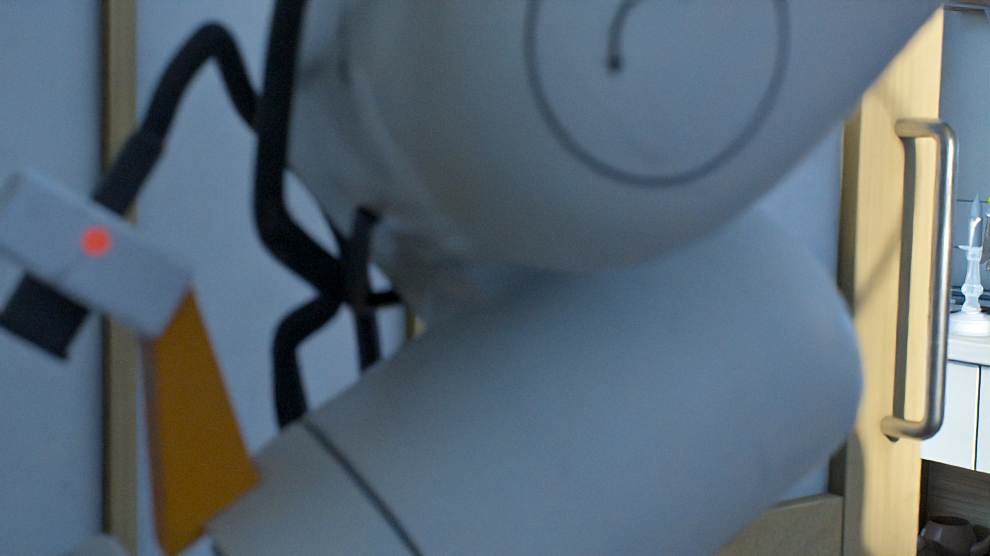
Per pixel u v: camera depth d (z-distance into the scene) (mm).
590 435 286
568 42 227
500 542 280
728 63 235
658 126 232
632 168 233
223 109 650
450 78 230
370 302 338
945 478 2666
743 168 242
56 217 268
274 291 673
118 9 610
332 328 693
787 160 248
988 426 2031
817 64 243
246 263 664
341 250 367
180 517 285
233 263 660
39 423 614
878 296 900
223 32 298
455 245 270
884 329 906
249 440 672
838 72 246
